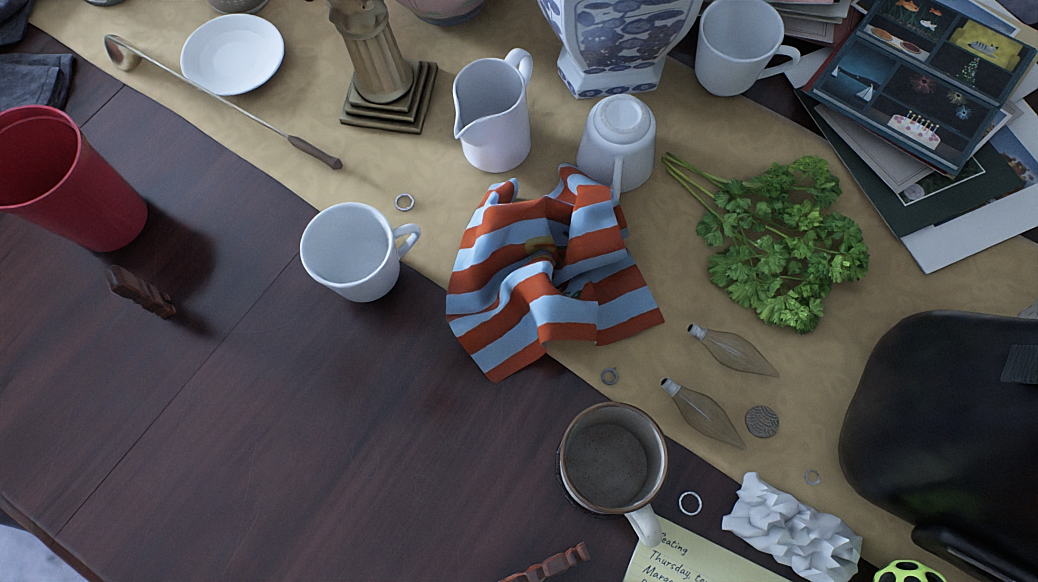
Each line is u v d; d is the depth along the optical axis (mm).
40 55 778
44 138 640
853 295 659
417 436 622
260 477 612
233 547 592
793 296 637
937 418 487
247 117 747
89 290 681
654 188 706
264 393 640
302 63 773
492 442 619
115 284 587
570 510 596
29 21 799
